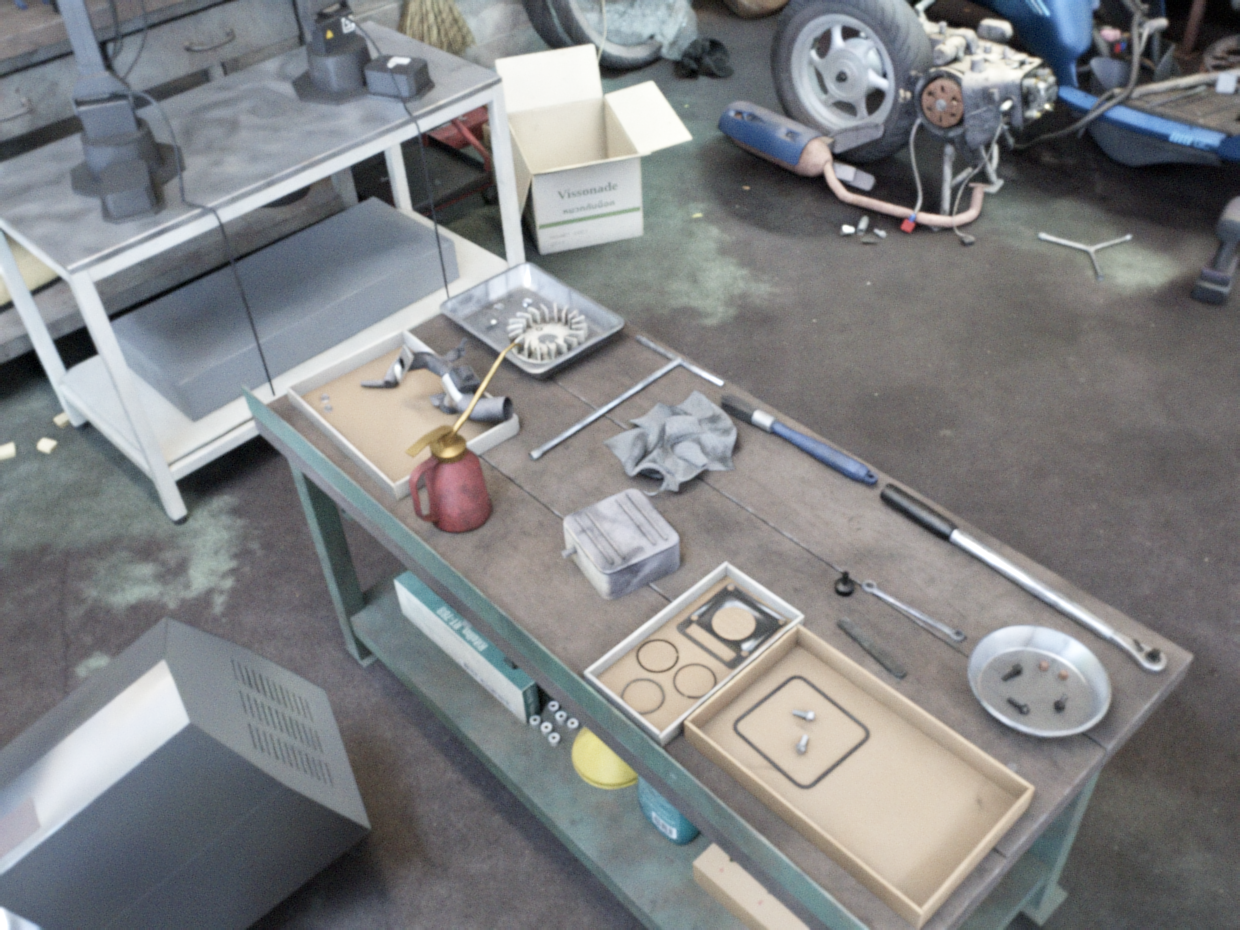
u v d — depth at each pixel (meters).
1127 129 3.096
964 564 1.476
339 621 2.190
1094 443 2.440
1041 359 2.655
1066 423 2.491
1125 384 2.575
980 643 1.333
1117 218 3.073
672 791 1.269
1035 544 2.240
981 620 1.409
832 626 1.415
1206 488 2.326
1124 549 2.219
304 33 2.736
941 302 2.838
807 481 1.603
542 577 1.499
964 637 1.385
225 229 2.918
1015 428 2.487
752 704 1.332
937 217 3.049
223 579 2.285
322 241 2.714
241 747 1.488
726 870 1.604
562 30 3.806
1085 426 2.480
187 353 2.416
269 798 1.518
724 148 3.468
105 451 2.591
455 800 1.896
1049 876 1.639
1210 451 2.404
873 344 2.729
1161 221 3.051
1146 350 2.659
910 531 1.523
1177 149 3.013
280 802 1.530
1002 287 2.870
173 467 2.334
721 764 1.269
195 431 2.388
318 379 1.802
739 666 1.372
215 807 1.498
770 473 1.618
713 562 1.502
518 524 1.571
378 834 1.858
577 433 1.703
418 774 1.936
